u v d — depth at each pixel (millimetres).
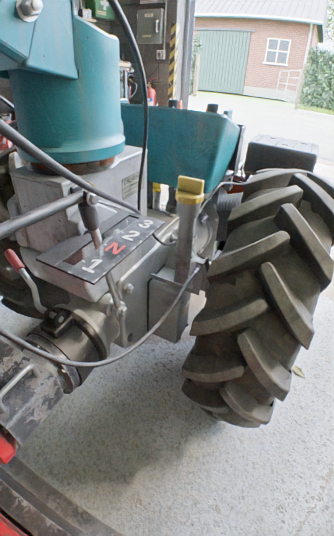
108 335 526
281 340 385
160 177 663
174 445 617
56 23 230
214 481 556
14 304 710
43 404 381
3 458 338
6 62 223
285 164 663
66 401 689
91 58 274
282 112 6949
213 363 427
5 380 378
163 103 3055
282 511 502
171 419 668
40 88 274
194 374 440
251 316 369
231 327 405
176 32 2591
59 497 483
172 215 654
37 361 428
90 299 421
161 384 745
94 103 304
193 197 456
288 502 517
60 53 248
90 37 262
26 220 226
